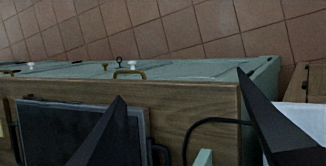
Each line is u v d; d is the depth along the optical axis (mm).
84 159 127
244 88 125
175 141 494
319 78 765
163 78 760
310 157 83
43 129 616
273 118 106
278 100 1254
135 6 1530
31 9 1953
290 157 87
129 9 1552
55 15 1850
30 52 2047
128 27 1578
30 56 2055
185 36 1417
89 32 1729
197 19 1369
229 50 1320
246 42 1274
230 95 428
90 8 1689
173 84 475
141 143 489
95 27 1697
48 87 637
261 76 753
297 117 424
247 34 1266
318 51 1140
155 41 1509
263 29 1228
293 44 1181
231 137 441
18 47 2105
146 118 486
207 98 448
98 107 525
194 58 1416
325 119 406
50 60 1935
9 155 775
